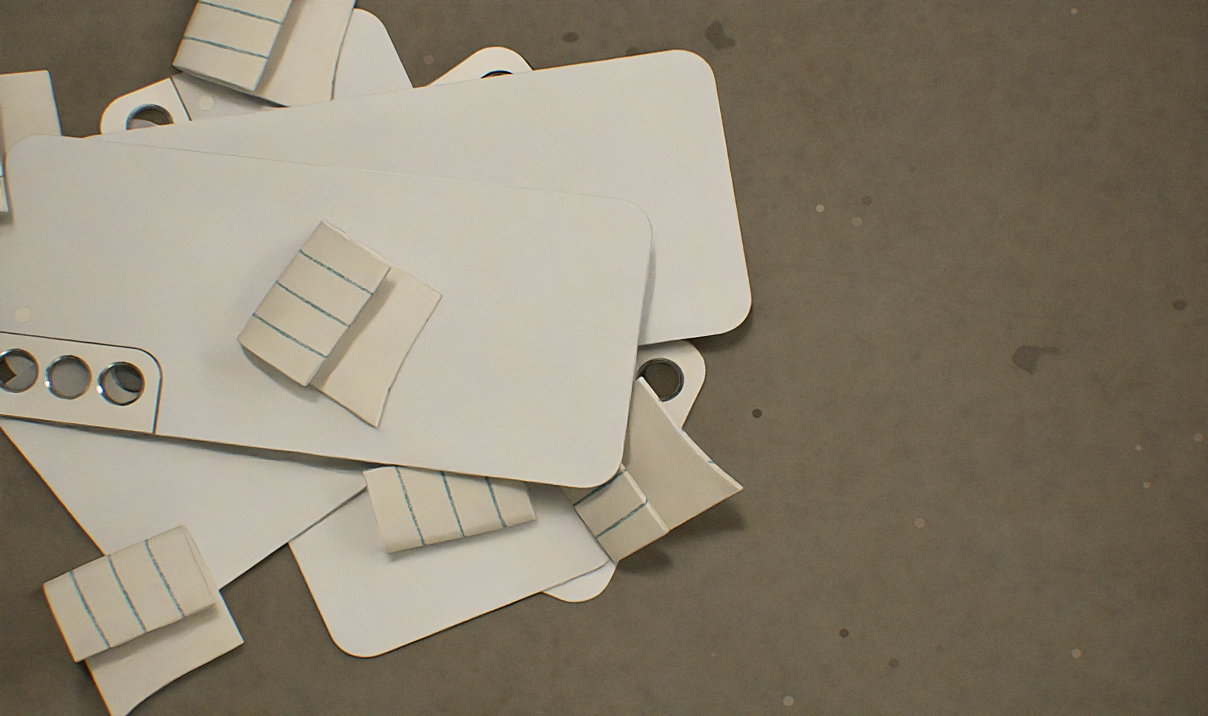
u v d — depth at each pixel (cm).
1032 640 78.8
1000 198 79.1
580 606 78.9
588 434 76.7
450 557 78.7
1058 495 78.9
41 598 78.9
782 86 79.1
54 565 79.0
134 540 78.7
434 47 79.2
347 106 78.4
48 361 78.5
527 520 78.0
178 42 79.2
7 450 79.0
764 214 79.1
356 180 77.6
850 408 79.0
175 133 78.6
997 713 78.8
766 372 79.0
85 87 79.2
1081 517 78.9
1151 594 78.8
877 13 79.2
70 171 78.6
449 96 78.3
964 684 78.8
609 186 78.1
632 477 77.9
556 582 78.6
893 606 78.8
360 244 77.3
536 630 78.9
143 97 78.9
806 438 78.9
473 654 78.9
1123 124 79.1
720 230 78.0
